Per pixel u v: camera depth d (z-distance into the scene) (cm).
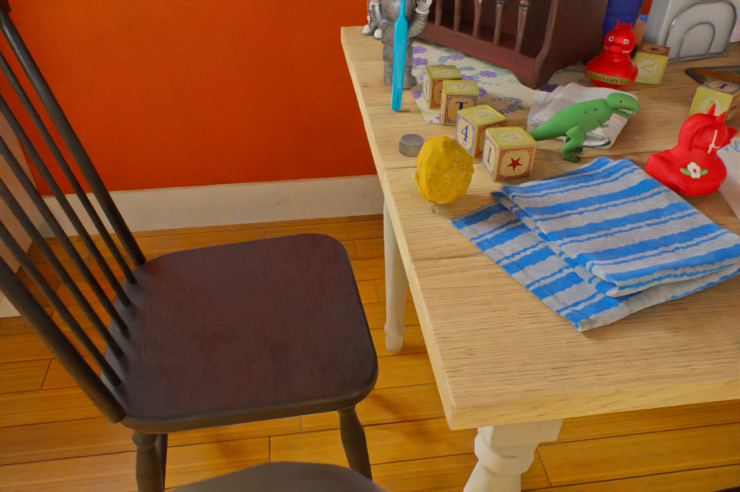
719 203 65.7
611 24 98.2
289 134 177.2
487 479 68.5
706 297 53.8
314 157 183.0
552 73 89.4
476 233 60.7
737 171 70.8
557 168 71.4
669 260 54.5
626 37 84.1
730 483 122.2
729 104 77.6
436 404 137.2
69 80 159.4
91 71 158.8
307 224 192.0
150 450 87.0
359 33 108.5
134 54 157.6
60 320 157.7
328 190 188.9
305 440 129.6
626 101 67.1
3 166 156.2
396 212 64.2
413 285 56.6
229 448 128.0
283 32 159.1
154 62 159.5
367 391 85.9
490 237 60.1
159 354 89.2
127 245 102.6
